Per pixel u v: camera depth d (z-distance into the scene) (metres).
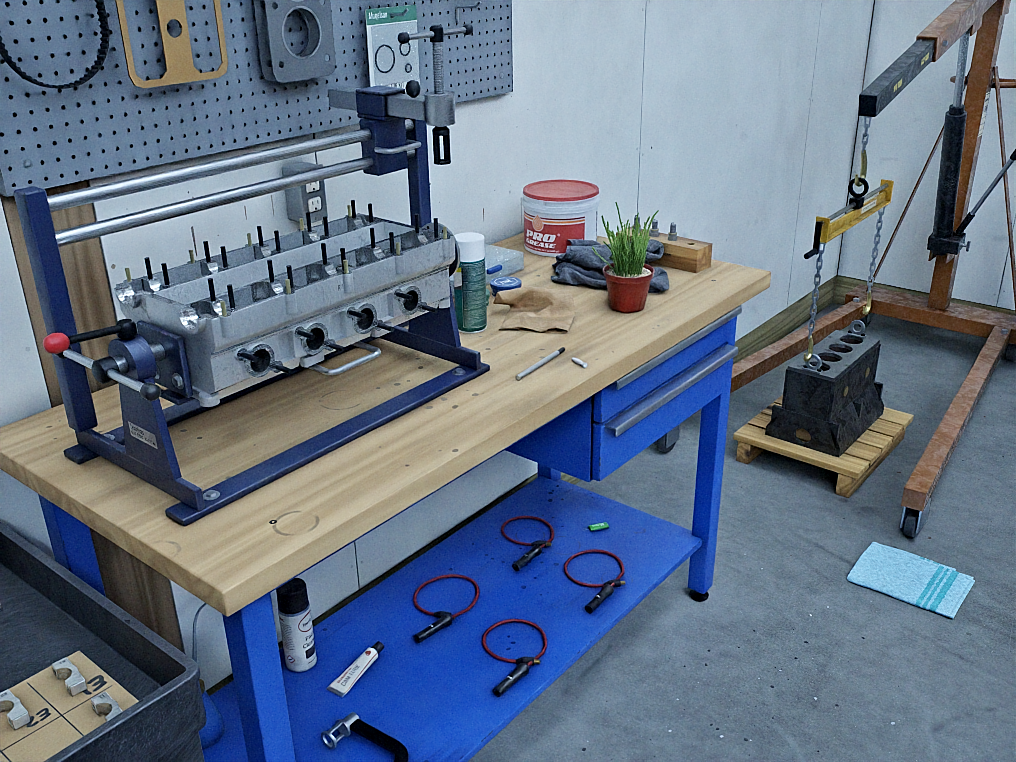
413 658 2.087
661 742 2.125
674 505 2.986
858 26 3.906
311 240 1.586
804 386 3.032
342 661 2.082
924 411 3.527
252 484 1.373
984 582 2.617
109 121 1.572
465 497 2.648
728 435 3.386
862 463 3.007
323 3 1.836
